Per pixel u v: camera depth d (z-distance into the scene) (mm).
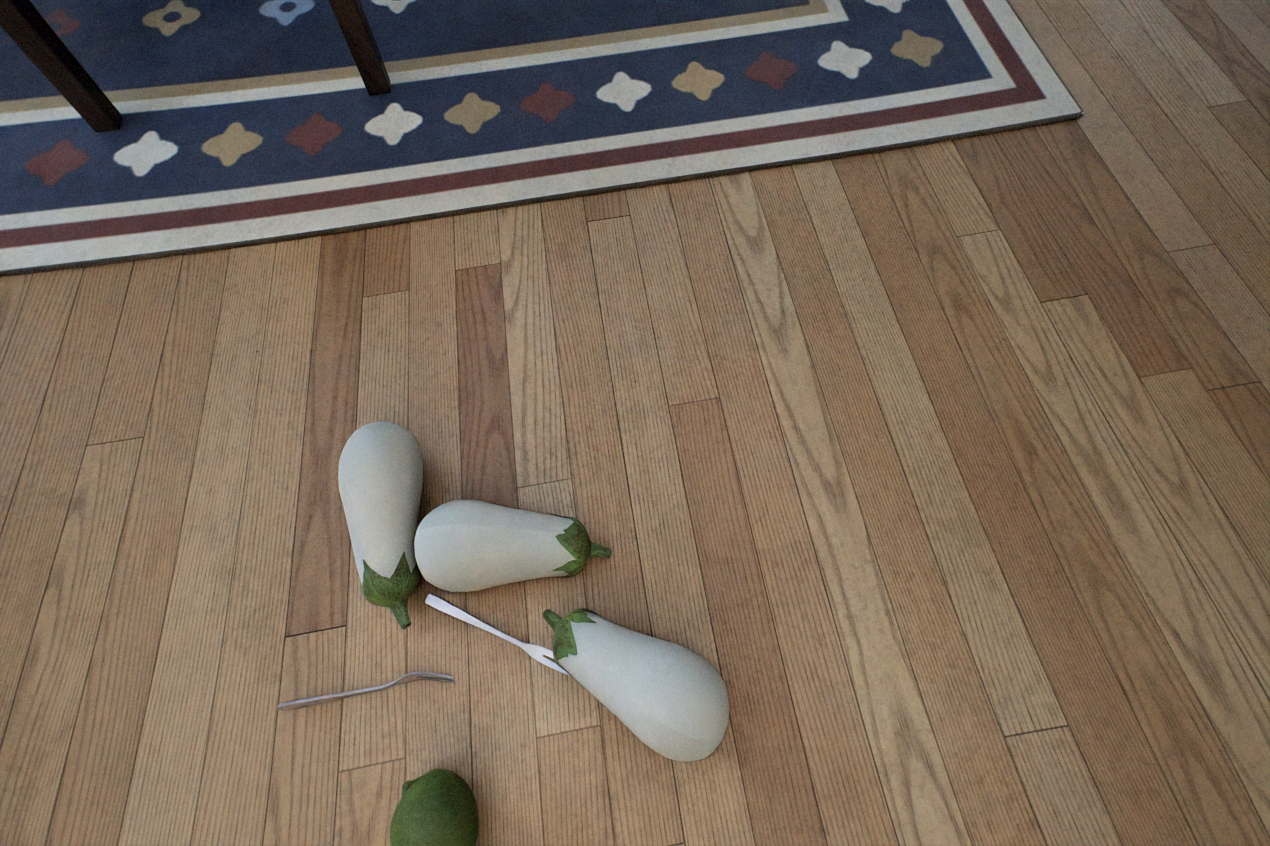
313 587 501
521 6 828
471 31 807
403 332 608
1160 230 641
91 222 672
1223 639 469
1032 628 475
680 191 682
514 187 683
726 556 504
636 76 761
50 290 639
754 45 781
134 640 487
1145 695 454
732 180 688
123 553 517
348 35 694
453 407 570
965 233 647
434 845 372
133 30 815
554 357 591
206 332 613
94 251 654
